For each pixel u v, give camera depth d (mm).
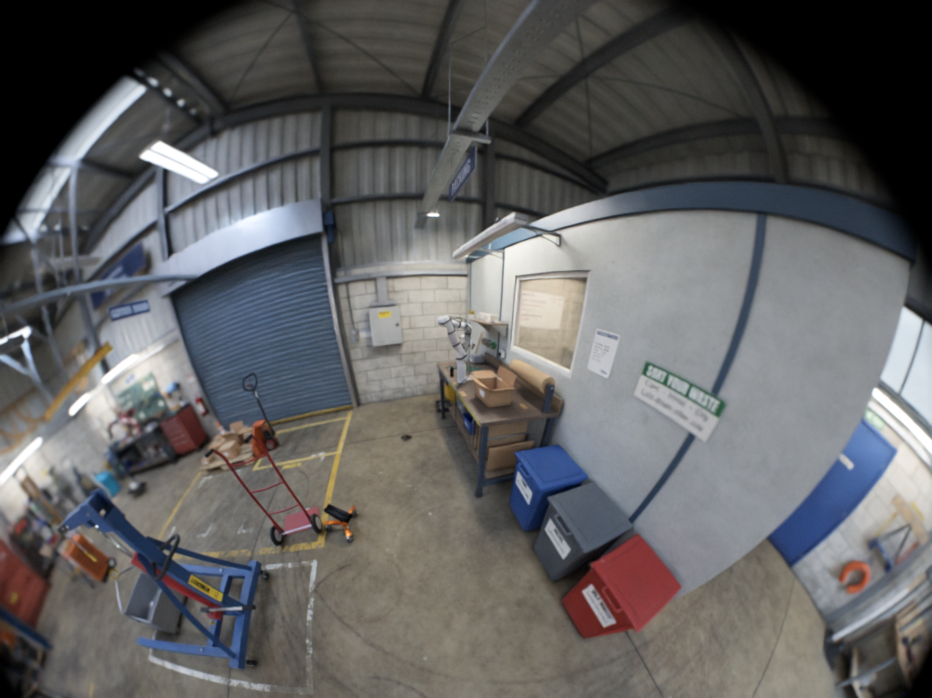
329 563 1567
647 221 560
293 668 876
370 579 1500
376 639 1152
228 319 2105
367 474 2440
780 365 291
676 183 1029
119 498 1445
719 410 597
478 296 2838
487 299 2597
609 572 925
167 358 1831
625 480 1231
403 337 3431
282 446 2886
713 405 621
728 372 521
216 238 1165
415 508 2076
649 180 1363
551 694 861
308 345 2924
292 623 1126
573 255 1127
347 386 3571
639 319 883
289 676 823
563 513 1253
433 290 3070
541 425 2106
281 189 1331
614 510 1241
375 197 1949
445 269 2843
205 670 585
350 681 902
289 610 1198
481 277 2584
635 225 632
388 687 910
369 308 2963
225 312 2026
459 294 3217
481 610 1348
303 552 1612
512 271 1884
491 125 1291
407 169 1761
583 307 1257
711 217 278
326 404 3622
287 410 3399
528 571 1573
